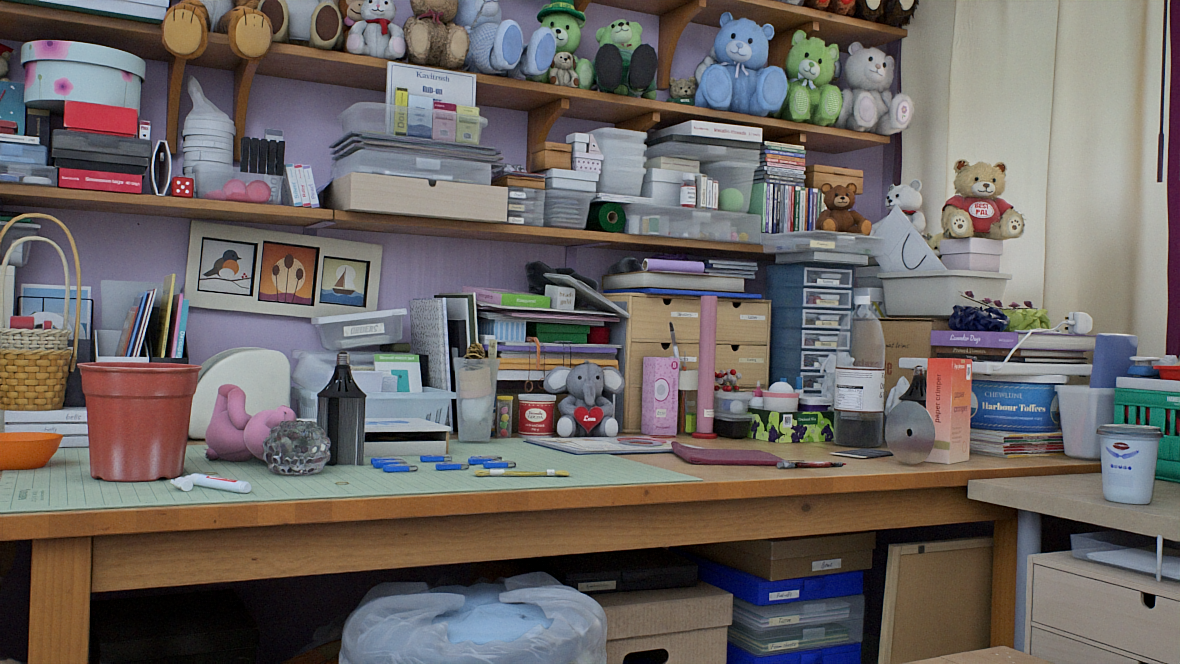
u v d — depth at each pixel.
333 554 1.390
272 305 2.211
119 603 1.977
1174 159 2.136
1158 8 2.151
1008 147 2.528
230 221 2.192
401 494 1.411
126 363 1.537
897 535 2.935
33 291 1.948
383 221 2.121
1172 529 1.544
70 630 1.235
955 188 2.452
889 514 1.849
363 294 2.312
